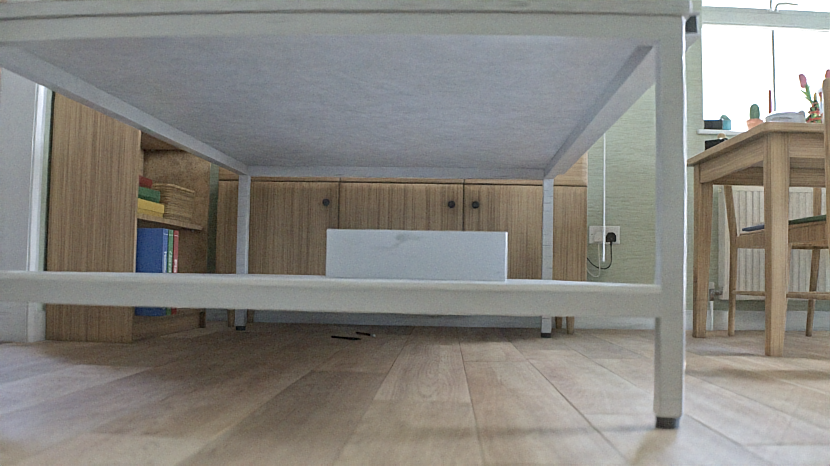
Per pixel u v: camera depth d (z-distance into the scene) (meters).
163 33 1.268
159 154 3.222
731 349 2.604
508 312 1.224
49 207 2.451
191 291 1.247
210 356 2.131
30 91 2.366
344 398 1.474
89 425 1.136
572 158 2.521
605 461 0.992
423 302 1.231
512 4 1.234
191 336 2.757
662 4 1.224
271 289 1.242
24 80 2.368
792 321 3.604
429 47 1.452
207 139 2.509
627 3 1.226
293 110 2.042
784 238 2.377
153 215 2.715
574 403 1.457
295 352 2.302
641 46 1.370
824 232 2.393
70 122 2.461
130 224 2.443
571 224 3.210
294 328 3.291
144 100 1.933
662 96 1.228
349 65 1.589
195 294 1.247
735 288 3.197
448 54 1.496
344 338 2.820
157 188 2.876
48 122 2.458
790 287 3.527
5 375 1.611
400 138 2.441
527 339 2.951
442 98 1.875
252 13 1.262
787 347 2.685
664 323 1.213
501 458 1.005
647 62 1.372
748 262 3.531
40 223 2.424
